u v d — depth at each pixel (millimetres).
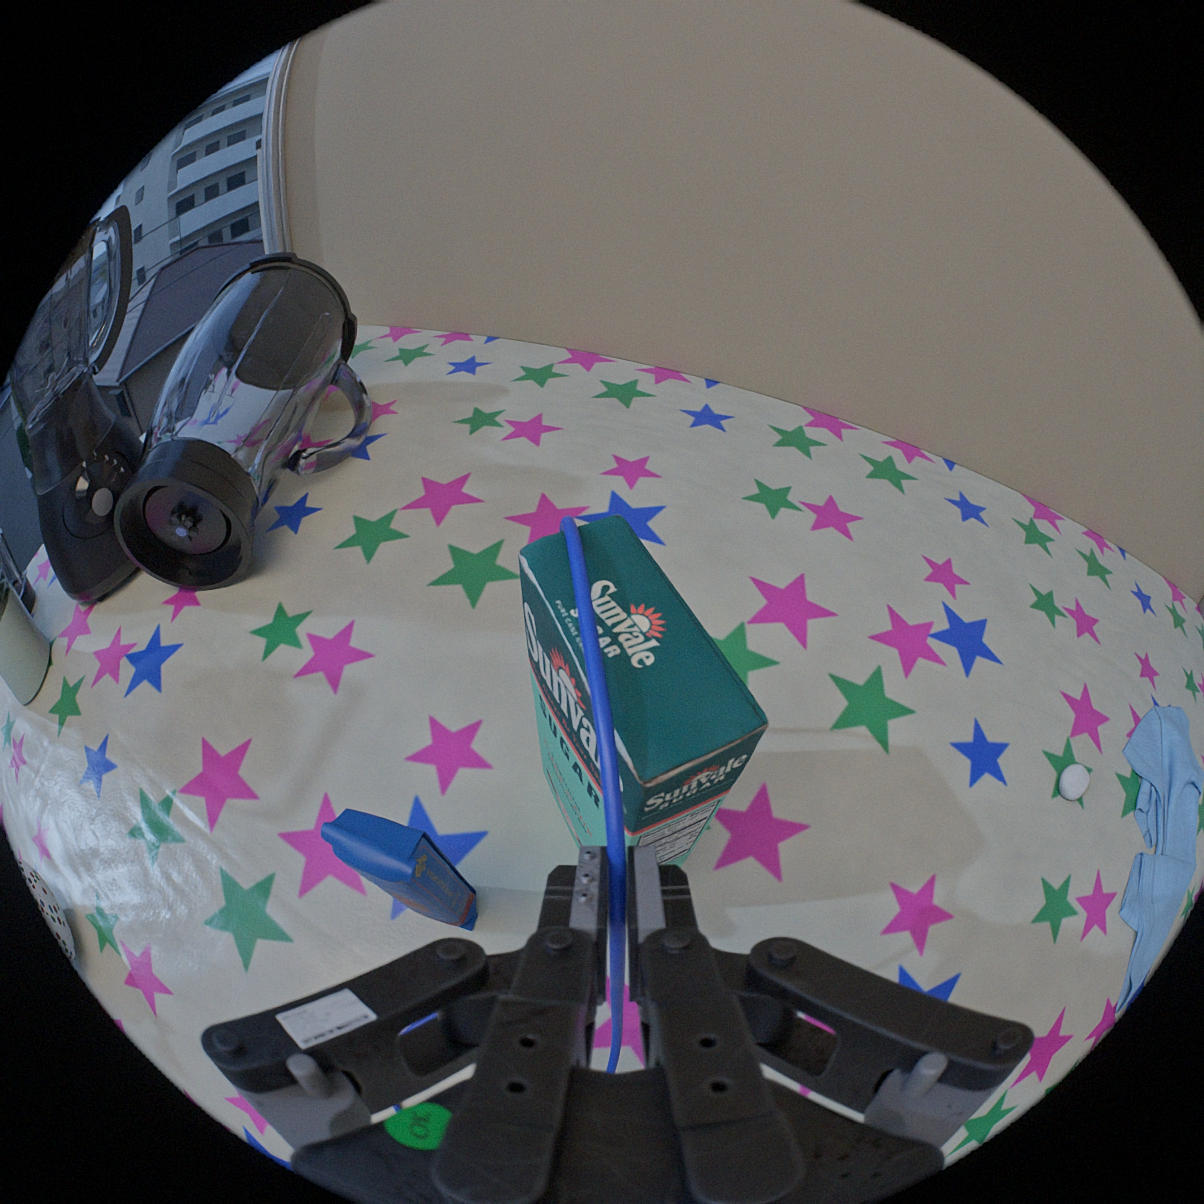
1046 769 316
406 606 389
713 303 552
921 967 236
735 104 367
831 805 307
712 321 569
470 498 466
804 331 535
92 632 347
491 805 301
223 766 295
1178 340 268
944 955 239
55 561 311
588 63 365
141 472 284
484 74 394
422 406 565
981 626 403
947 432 540
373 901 257
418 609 388
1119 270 278
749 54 310
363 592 395
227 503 324
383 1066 61
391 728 327
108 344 296
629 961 97
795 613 402
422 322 702
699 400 590
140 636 352
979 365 467
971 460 548
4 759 228
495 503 463
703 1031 60
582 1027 69
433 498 465
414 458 502
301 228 622
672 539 444
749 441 543
